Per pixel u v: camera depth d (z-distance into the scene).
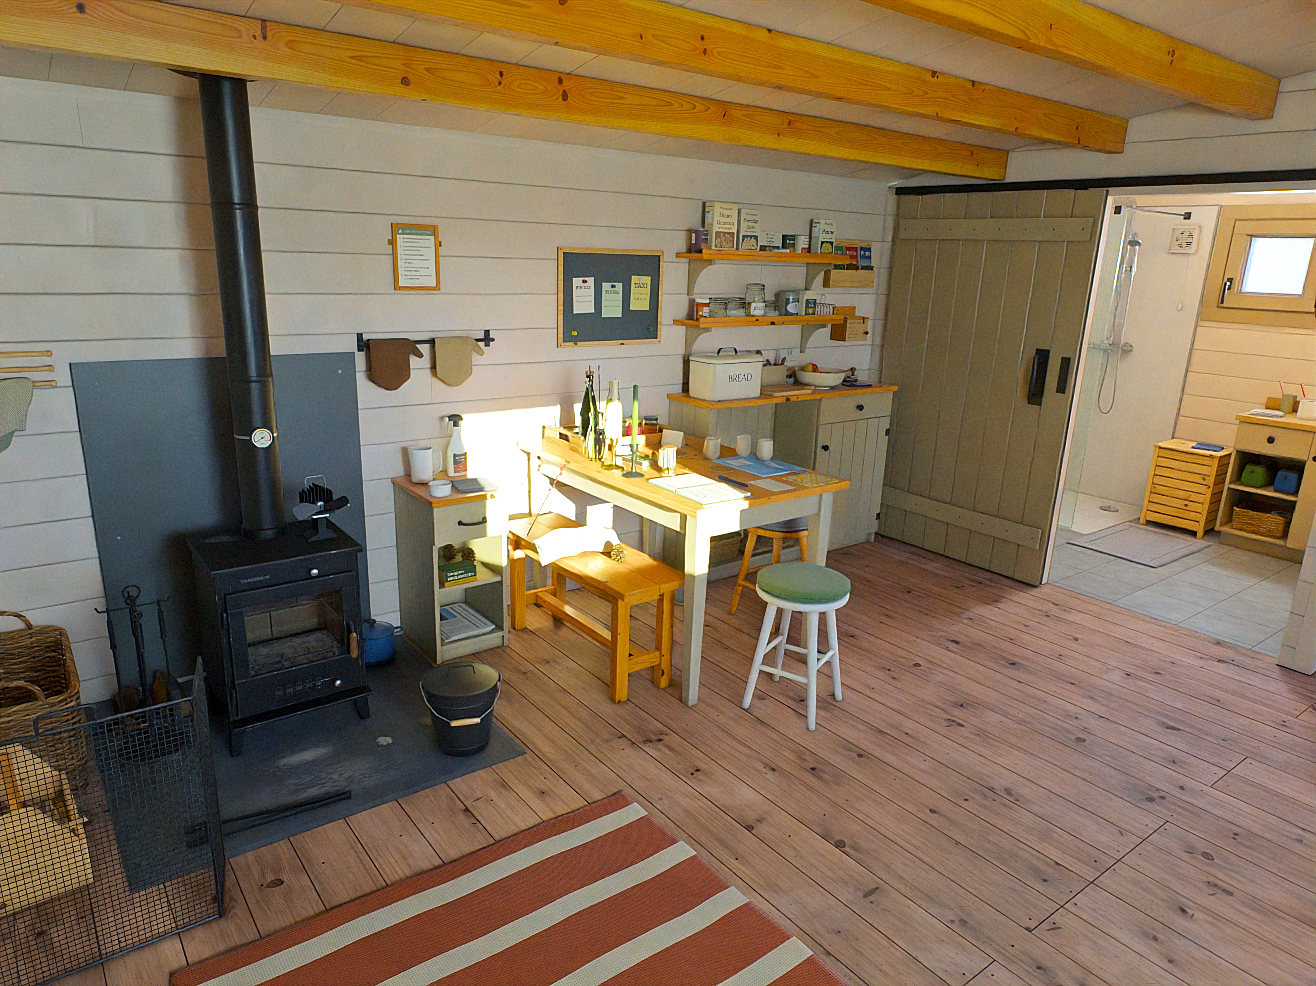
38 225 2.565
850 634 3.725
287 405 3.091
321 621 3.060
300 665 2.712
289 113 2.896
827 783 2.661
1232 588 4.428
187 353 2.885
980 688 3.291
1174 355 5.524
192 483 2.964
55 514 2.768
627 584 2.975
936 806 2.568
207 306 2.887
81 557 2.841
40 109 2.505
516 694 3.124
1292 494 4.844
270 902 2.104
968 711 3.120
